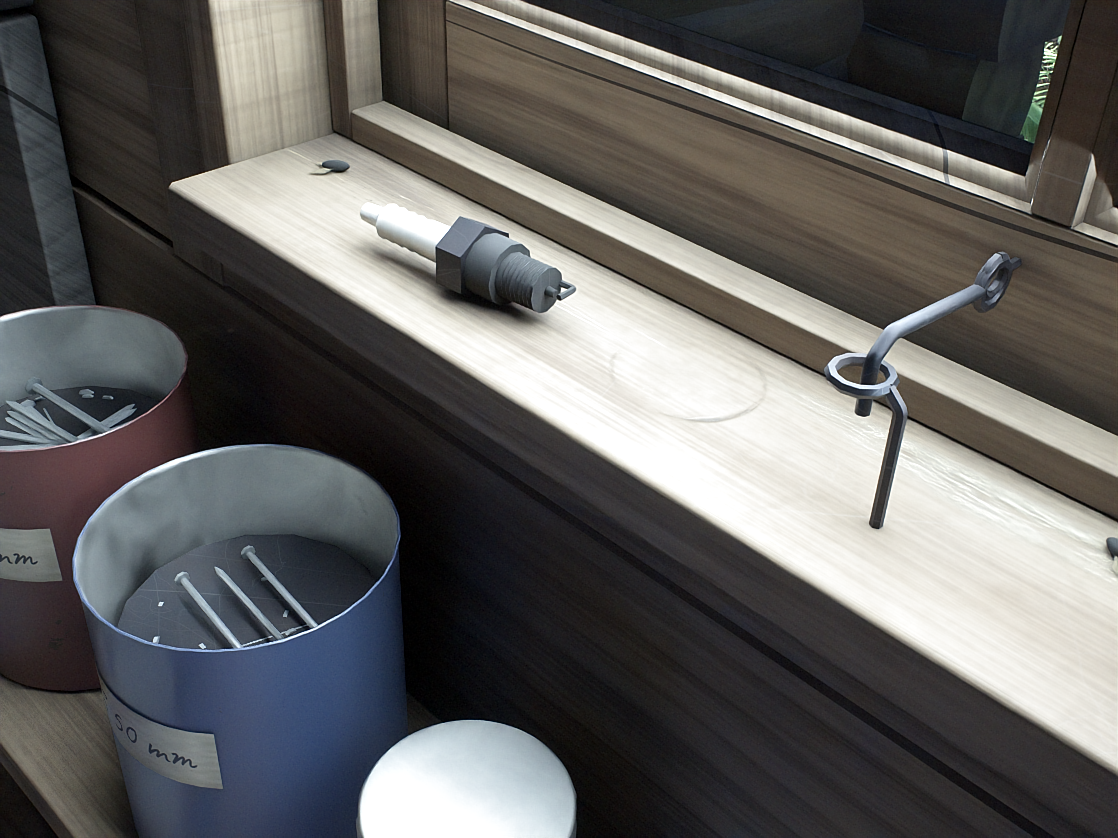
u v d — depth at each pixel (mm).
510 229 419
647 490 312
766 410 337
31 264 593
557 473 337
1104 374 314
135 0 466
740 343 364
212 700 382
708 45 383
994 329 331
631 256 388
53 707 508
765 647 352
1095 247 303
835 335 346
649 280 386
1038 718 252
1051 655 266
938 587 282
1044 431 311
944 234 331
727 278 370
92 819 465
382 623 407
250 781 403
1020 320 325
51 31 532
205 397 561
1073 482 307
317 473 454
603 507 328
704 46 382
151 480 439
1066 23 293
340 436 484
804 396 343
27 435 509
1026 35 1670
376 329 375
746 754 375
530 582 425
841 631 282
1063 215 306
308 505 464
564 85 412
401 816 359
